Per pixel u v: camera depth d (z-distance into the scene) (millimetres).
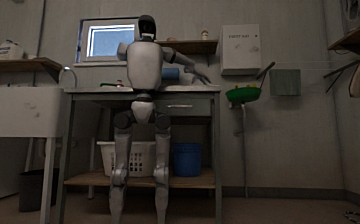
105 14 1766
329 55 1542
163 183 824
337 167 1413
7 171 1394
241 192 1433
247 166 1462
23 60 1483
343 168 1397
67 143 996
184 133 1539
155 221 1014
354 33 1055
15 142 1456
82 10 1792
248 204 1280
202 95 983
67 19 1789
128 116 857
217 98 971
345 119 1378
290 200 1368
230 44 1466
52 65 1565
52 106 1002
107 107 1583
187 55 1641
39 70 1687
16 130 1003
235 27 1485
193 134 1532
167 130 935
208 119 1018
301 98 1511
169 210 1167
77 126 1196
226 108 1544
